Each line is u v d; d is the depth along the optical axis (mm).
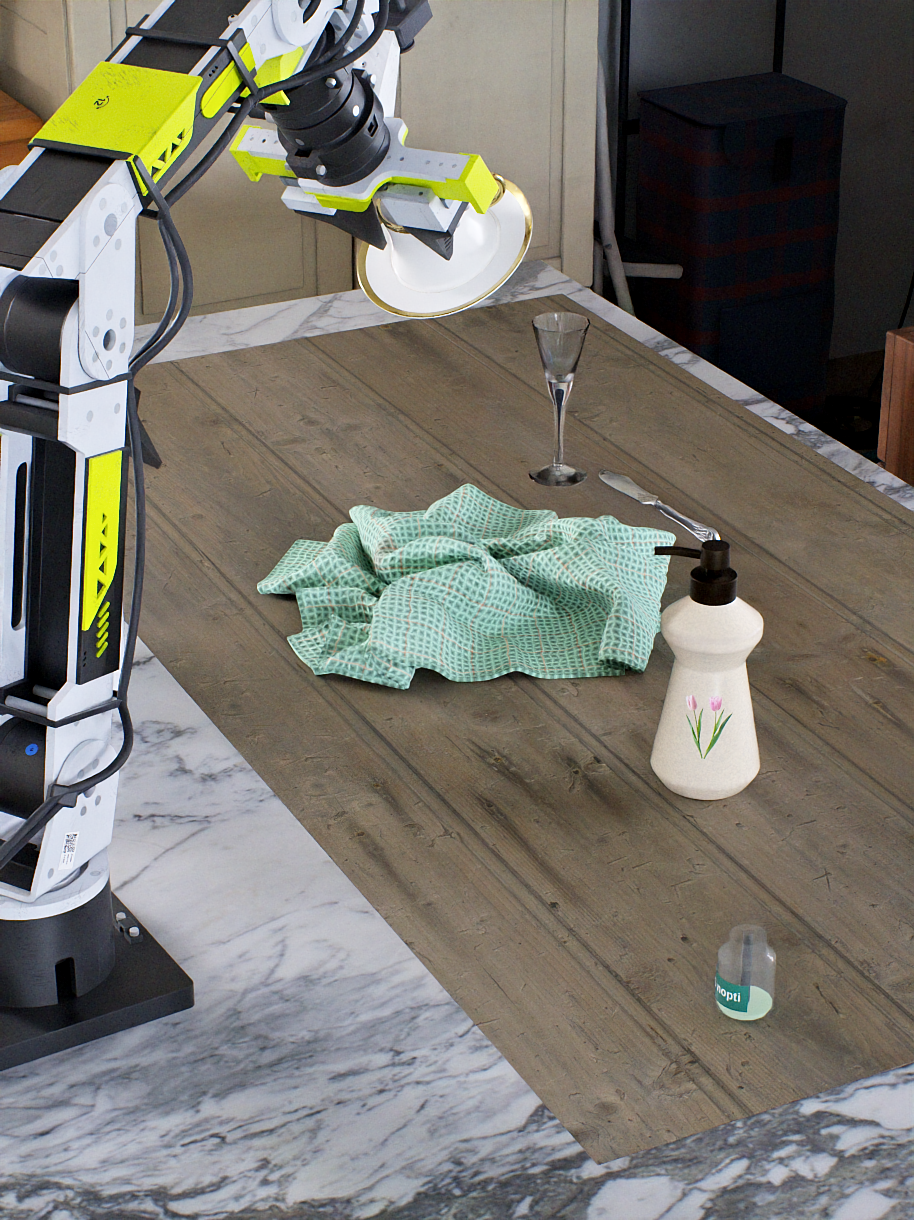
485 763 1794
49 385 1410
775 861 1681
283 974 1568
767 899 1640
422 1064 1487
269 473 2244
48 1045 1491
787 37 4524
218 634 1970
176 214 3549
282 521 2154
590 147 3823
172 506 2181
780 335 4326
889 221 4796
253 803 1748
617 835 1709
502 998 1544
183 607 2011
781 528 2142
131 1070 1482
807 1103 1455
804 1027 1518
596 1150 1416
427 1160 1410
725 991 1515
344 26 1582
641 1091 1463
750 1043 1504
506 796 1754
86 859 1514
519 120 3749
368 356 2496
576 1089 1465
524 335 2547
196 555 2095
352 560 2024
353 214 1702
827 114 4190
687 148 4154
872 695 1883
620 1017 1527
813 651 1945
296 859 1684
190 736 1830
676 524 2149
